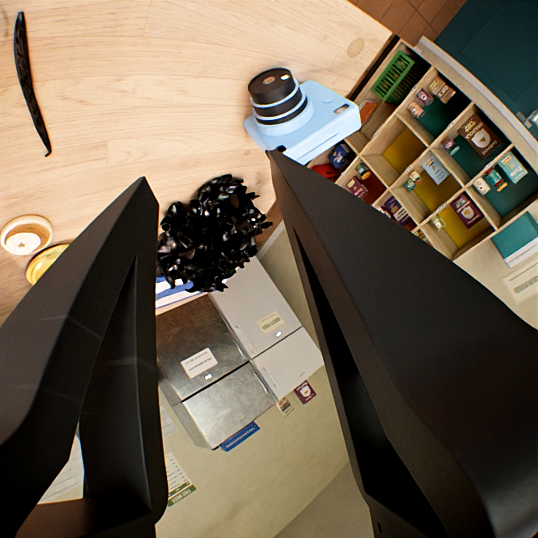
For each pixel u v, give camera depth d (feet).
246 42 0.910
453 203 6.172
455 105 5.703
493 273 6.373
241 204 1.769
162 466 0.180
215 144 1.347
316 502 8.963
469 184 5.186
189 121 1.121
